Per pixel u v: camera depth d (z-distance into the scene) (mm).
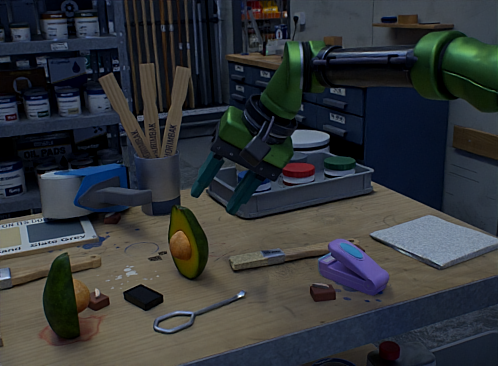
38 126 2436
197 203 1136
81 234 981
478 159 2876
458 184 3032
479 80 441
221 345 663
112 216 1049
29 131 2427
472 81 450
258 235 969
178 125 1088
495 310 2366
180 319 720
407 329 757
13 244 950
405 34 3241
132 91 5618
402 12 3236
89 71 5073
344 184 1115
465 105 2901
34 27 2975
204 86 5705
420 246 873
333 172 1132
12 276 819
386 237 912
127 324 714
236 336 679
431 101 2937
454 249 856
